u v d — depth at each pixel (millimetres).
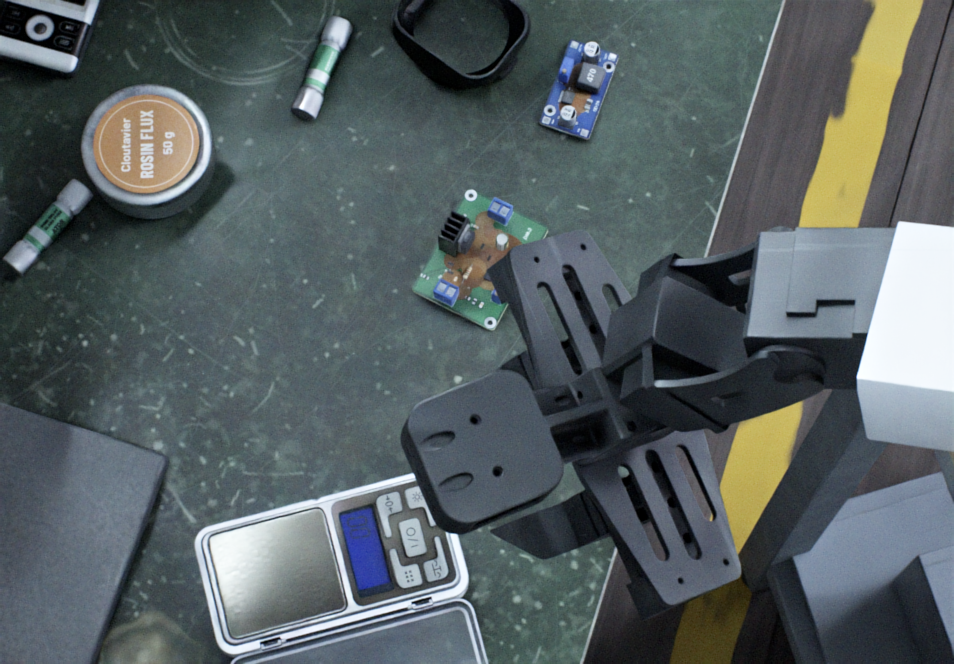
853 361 779
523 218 1118
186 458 1086
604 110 1137
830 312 774
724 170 1128
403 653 1060
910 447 1891
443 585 1055
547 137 1133
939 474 1743
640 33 1149
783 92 1980
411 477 1072
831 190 1954
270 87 1140
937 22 1999
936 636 1620
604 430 831
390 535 1060
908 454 1889
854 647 1691
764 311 781
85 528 1064
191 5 1153
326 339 1103
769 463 1886
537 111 1137
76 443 1076
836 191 1953
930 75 1986
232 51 1146
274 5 1153
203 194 1124
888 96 1978
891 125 1972
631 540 854
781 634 1846
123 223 1120
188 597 1067
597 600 1067
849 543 1713
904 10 2001
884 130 1969
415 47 1126
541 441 801
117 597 1060
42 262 1114
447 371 1099
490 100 1139
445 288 1097
